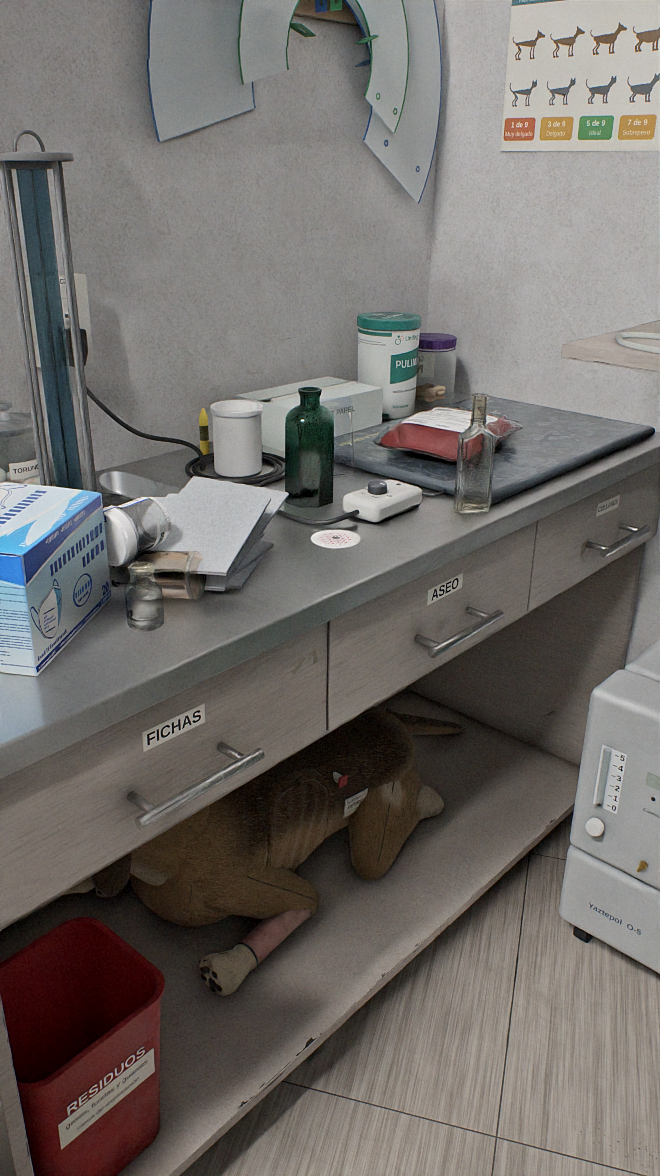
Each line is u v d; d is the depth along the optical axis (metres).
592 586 1.752
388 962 1.427
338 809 1.587
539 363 1.718
